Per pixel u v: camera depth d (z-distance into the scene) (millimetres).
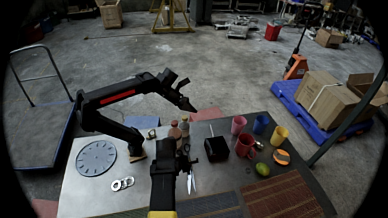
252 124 1026
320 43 4309
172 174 400
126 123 1347
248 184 749
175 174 419
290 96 2222
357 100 1532
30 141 1415
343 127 1192
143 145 876
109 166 767
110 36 3852
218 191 722
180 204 674
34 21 3702
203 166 807
